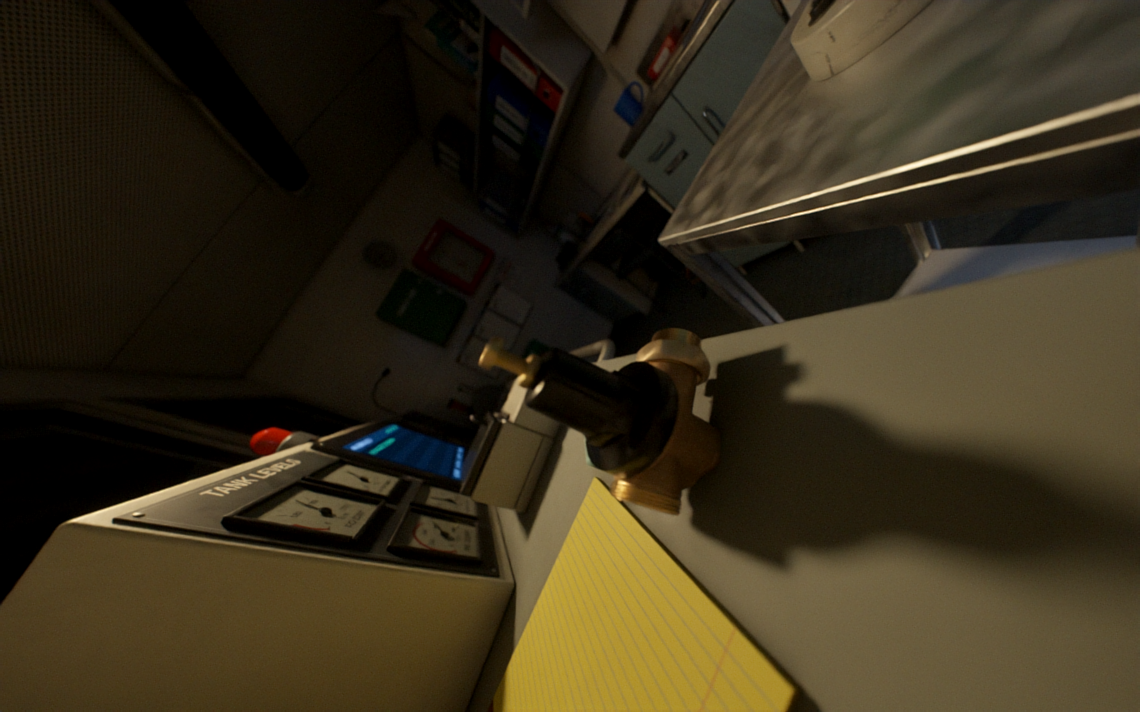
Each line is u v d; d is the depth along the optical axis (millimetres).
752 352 193
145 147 679
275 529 263
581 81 1165
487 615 329
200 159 798
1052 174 118
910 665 83
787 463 142
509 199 1669
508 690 251
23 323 619
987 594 77
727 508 160
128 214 707
